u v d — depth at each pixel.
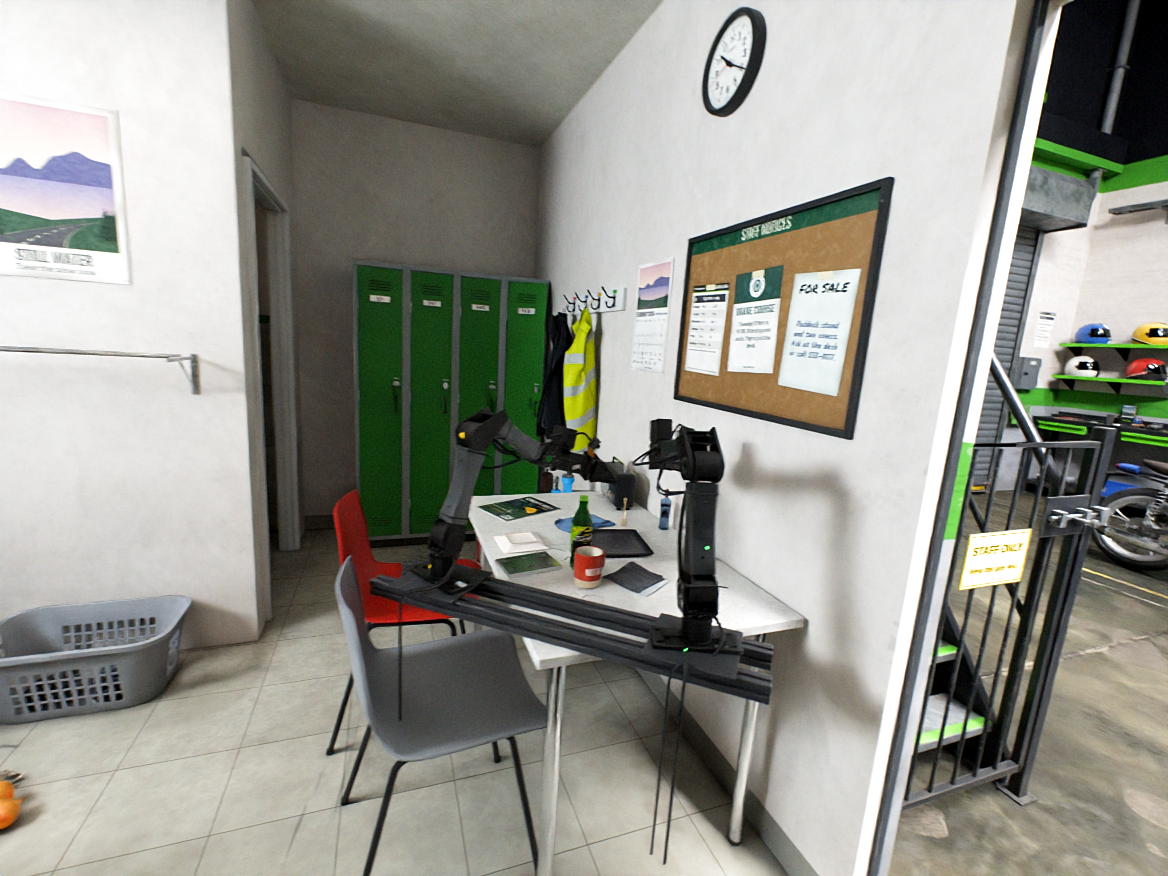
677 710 1.983
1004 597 3.292
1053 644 1.643
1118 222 5.759
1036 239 5.597
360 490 3.310
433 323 3.272
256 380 2.292
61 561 2.034
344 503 1.867
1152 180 5.503
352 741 1.800
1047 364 6.129
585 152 2.884
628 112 2.371
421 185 3.508
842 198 1.241
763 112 1.523
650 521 2.045
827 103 1.302
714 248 1.743
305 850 1.414
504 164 3.663
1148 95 5.530
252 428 2.246
